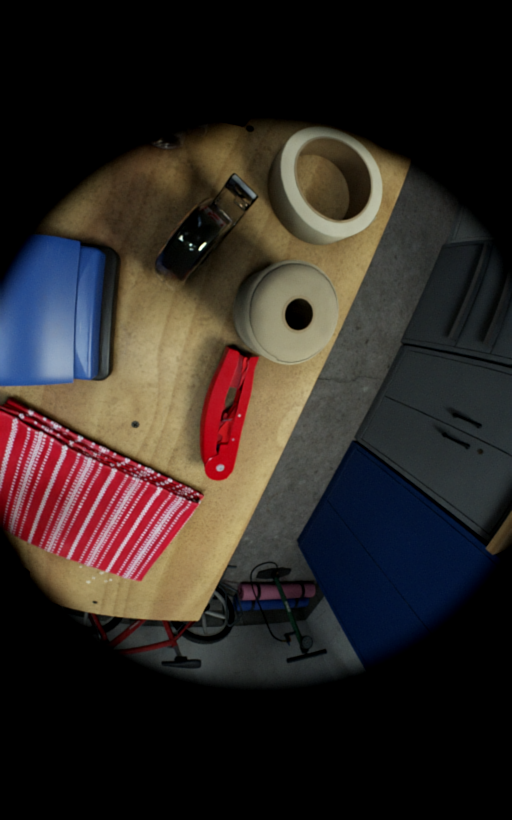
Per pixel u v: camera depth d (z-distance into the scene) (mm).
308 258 247
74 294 168
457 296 1094
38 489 233
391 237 1138
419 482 1048
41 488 234
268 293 181
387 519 1129
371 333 1288
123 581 320
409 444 1149
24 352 155
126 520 276
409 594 912
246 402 256
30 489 230
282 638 1669
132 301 216
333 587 1263
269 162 205
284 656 1531
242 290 212
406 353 1309
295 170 183
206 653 1382
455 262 1135
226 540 344
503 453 784
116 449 257
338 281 264
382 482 1219
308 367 289
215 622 1622
